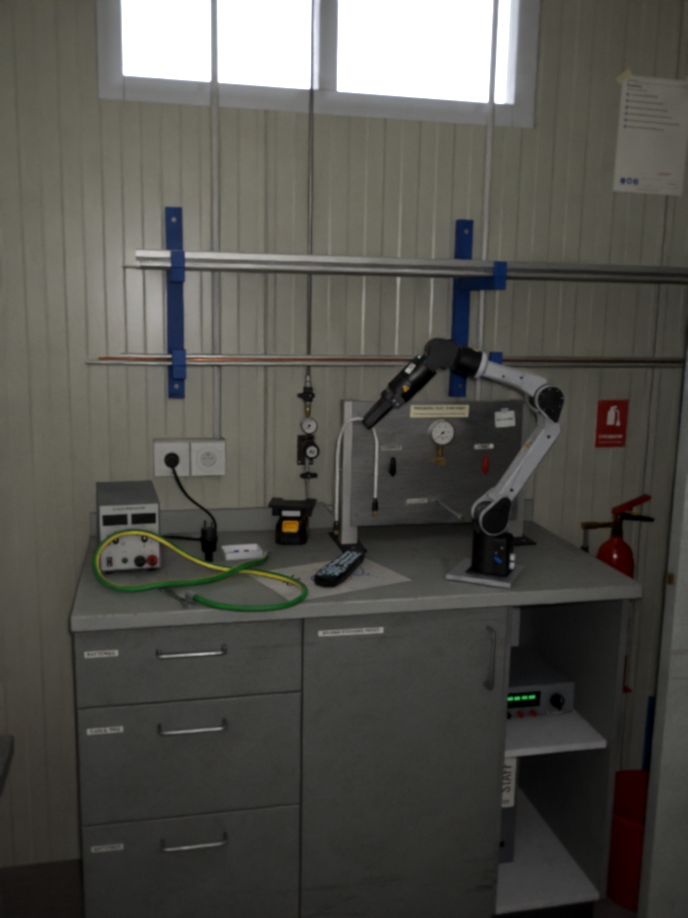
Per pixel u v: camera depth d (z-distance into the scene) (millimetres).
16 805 2309
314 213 2205
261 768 1825
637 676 2663
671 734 1673
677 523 1615
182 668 1749
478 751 1932
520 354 2394
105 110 2057
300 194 2190
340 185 2207
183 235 2146
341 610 1769
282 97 2150
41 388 2136
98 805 1761
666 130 2371
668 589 1650
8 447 2144
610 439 2498
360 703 1849
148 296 2153
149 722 1754
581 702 2168
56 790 2325
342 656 1820
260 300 2214
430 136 2235
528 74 2272
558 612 2282
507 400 2410
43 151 2044
